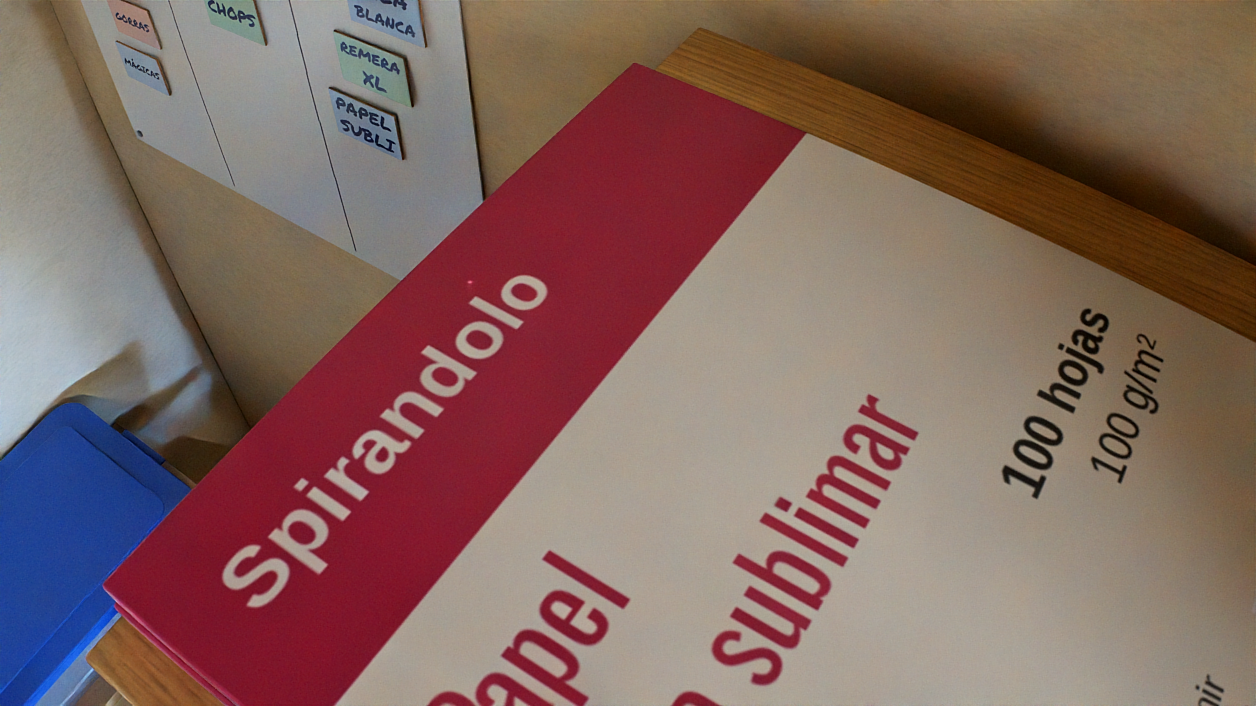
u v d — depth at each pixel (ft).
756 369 1.101
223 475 1.014
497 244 1.211
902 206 1.257
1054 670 0.890
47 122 3.346
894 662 0.899
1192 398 1.079
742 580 0.950
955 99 1.537
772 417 1.063
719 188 1.272
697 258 1.199
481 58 2.116
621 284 1.173
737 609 0.932
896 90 1.591
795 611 0.931
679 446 1.041
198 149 3.212
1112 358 1.113
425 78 2.255
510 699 0.878
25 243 3.496
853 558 0.964
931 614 0.927
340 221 2.985
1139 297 1.171
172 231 3.923
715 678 0.892
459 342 1.121
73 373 4.001
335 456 1.030
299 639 0.908
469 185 2.463
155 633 0.908
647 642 0.913
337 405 1.068
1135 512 0.991
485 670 0.895
